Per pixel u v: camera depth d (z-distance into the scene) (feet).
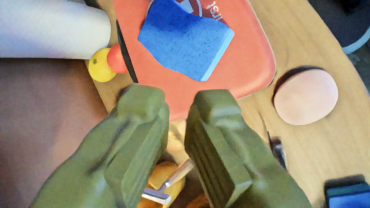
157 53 0.700
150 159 0.211
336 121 0.701
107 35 1.270
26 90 0.995
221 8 0.638
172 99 0.806
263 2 0.785
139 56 0.860
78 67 1.432
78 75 1.392
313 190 0.780
